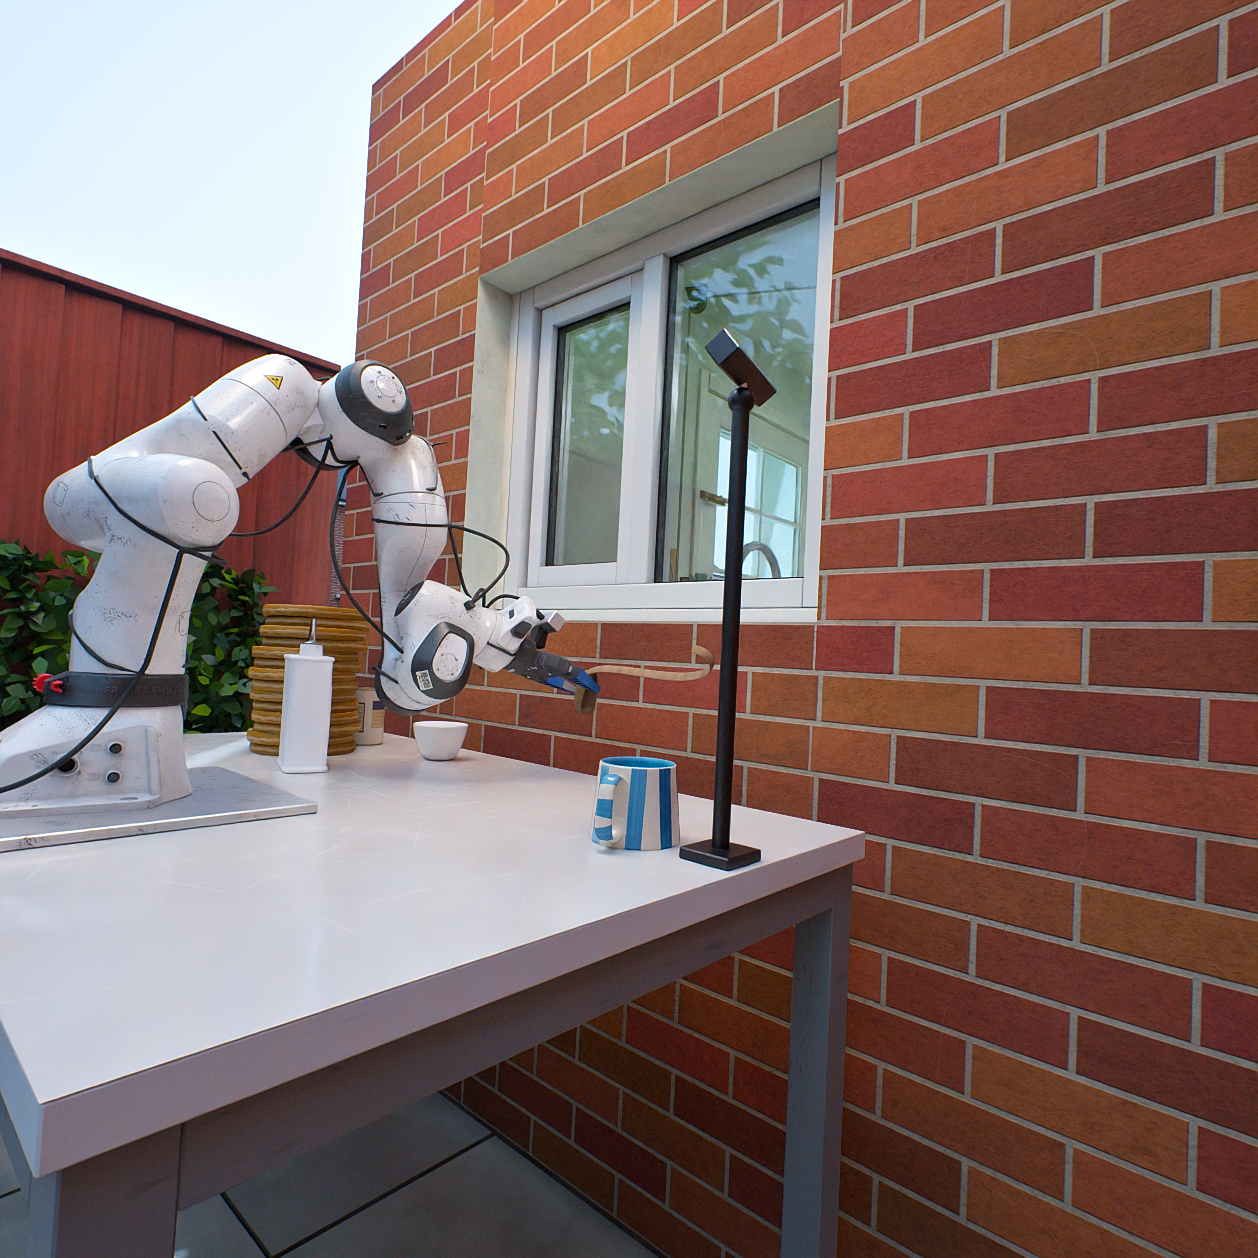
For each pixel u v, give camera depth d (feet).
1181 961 2.606
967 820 3.102
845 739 3.479
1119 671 2.776
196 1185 1.190
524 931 1.724
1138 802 2.714
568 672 3.864
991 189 3.181
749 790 3.808
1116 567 2.801
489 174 5.625
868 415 3.494
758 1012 3.702
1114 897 2.747
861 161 3.592
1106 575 2.821
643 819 2.513
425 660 3.416
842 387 3.591
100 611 2.606
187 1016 1.263
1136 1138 2.662
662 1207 4.022
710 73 4.248
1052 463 2.965
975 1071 3.027
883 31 3.554
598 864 2.308
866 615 3.445
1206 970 2.559
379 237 6.695
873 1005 3.320
